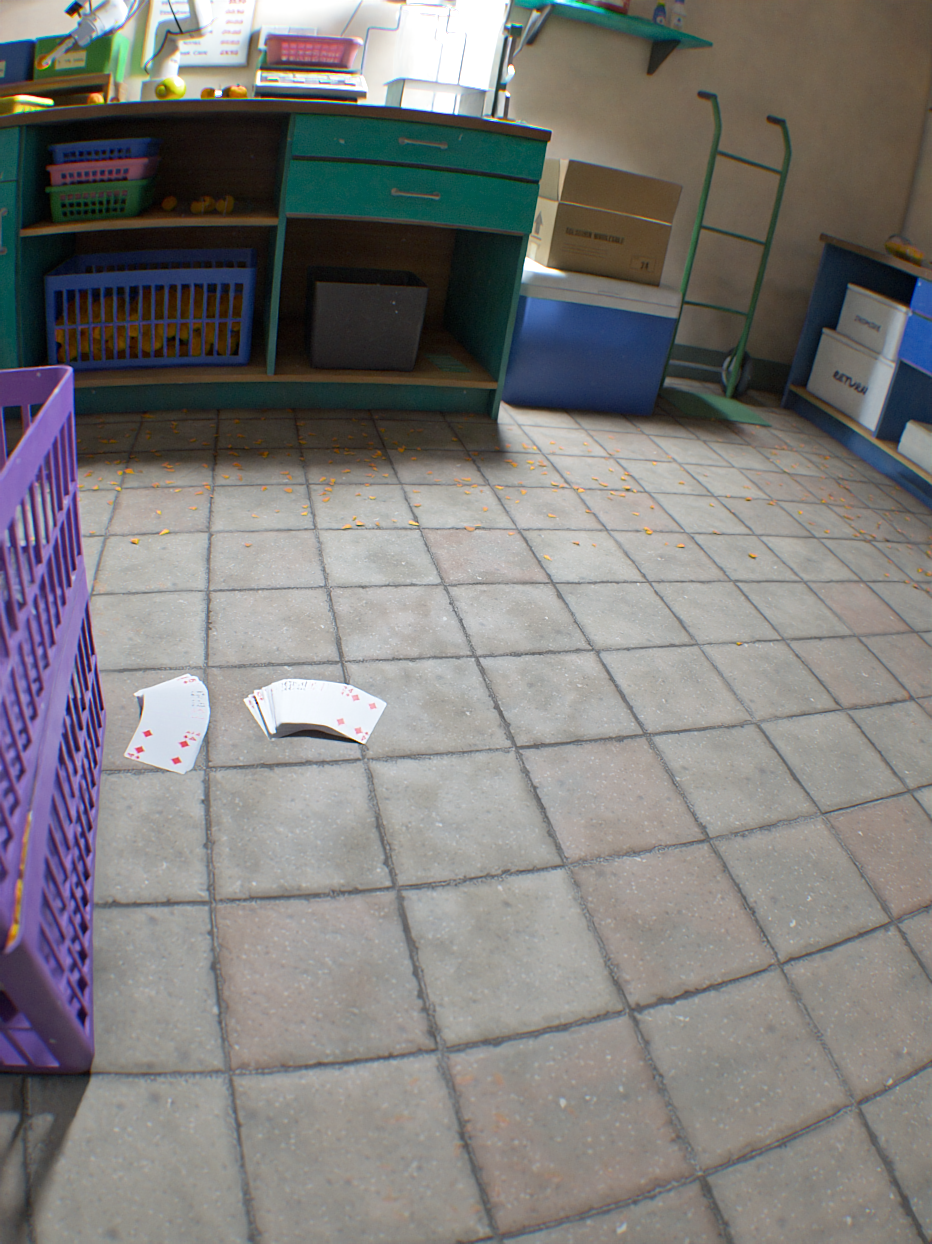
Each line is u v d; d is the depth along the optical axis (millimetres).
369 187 1582
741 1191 533
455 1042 655
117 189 1481
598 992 720
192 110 1343
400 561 1364
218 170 1983
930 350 2007
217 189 2020
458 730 1026
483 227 1710
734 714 1138
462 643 1189
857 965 764
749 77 2138
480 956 743
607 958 757
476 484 1684
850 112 2269
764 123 2264
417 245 2309
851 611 1481
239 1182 500
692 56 2062
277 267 1661
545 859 863
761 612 1412
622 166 2293
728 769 1032
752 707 1159
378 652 1140
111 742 900
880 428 2315
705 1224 505
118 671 1011
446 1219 502
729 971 753
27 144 1295
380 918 764
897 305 2222
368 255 2290
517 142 1590
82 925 665
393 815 887
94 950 660
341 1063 619
